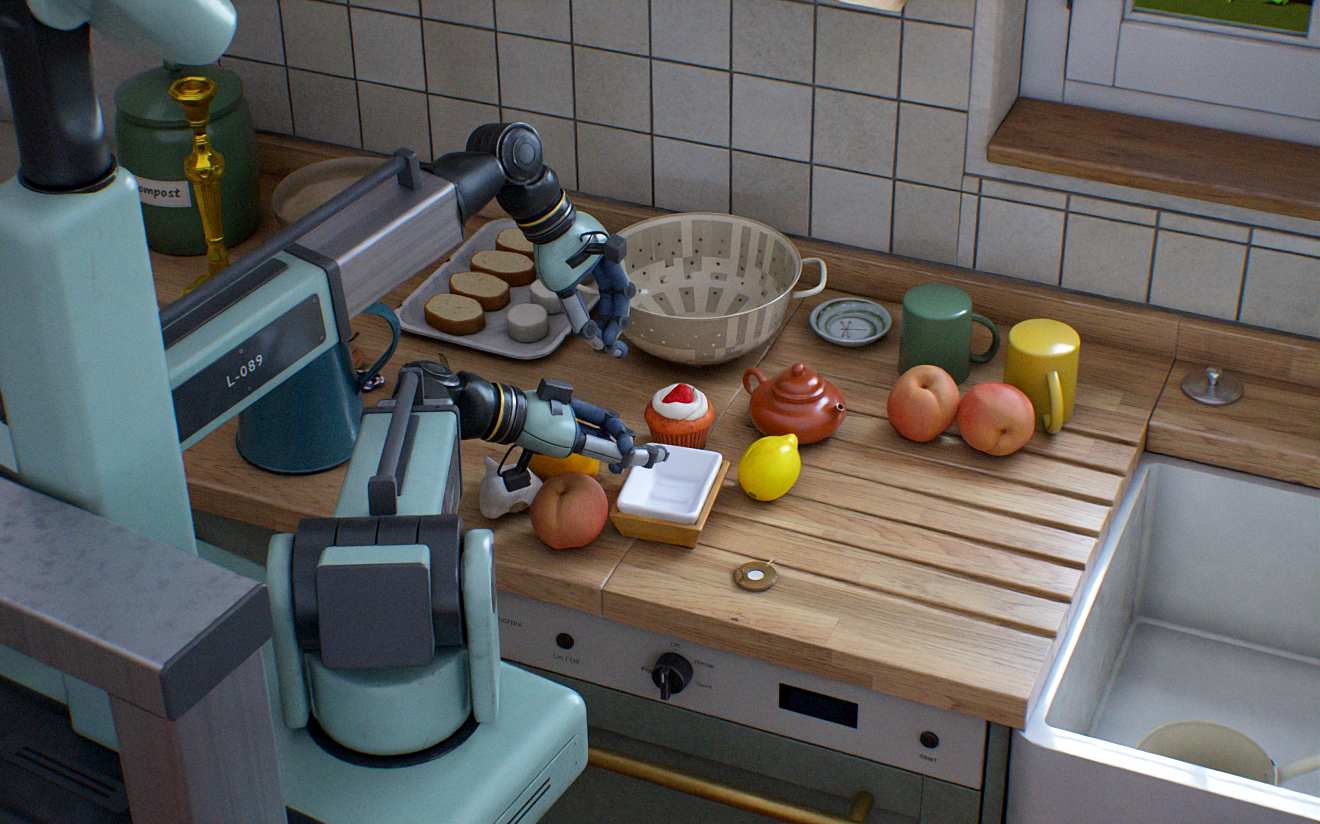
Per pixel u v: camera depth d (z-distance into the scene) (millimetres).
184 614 1540
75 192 1562
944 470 2431
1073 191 2575
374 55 2860
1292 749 2440
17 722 1831
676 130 2737
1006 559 2302
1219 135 2556
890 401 2455
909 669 2167
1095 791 2138
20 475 1678
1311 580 2506
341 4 2846
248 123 2806
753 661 2278
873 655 2183
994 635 2205
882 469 2435
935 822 2297
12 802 1755
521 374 2601
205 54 1522
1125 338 2612
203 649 1523
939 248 2675
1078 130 2573
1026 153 2534
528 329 2638
